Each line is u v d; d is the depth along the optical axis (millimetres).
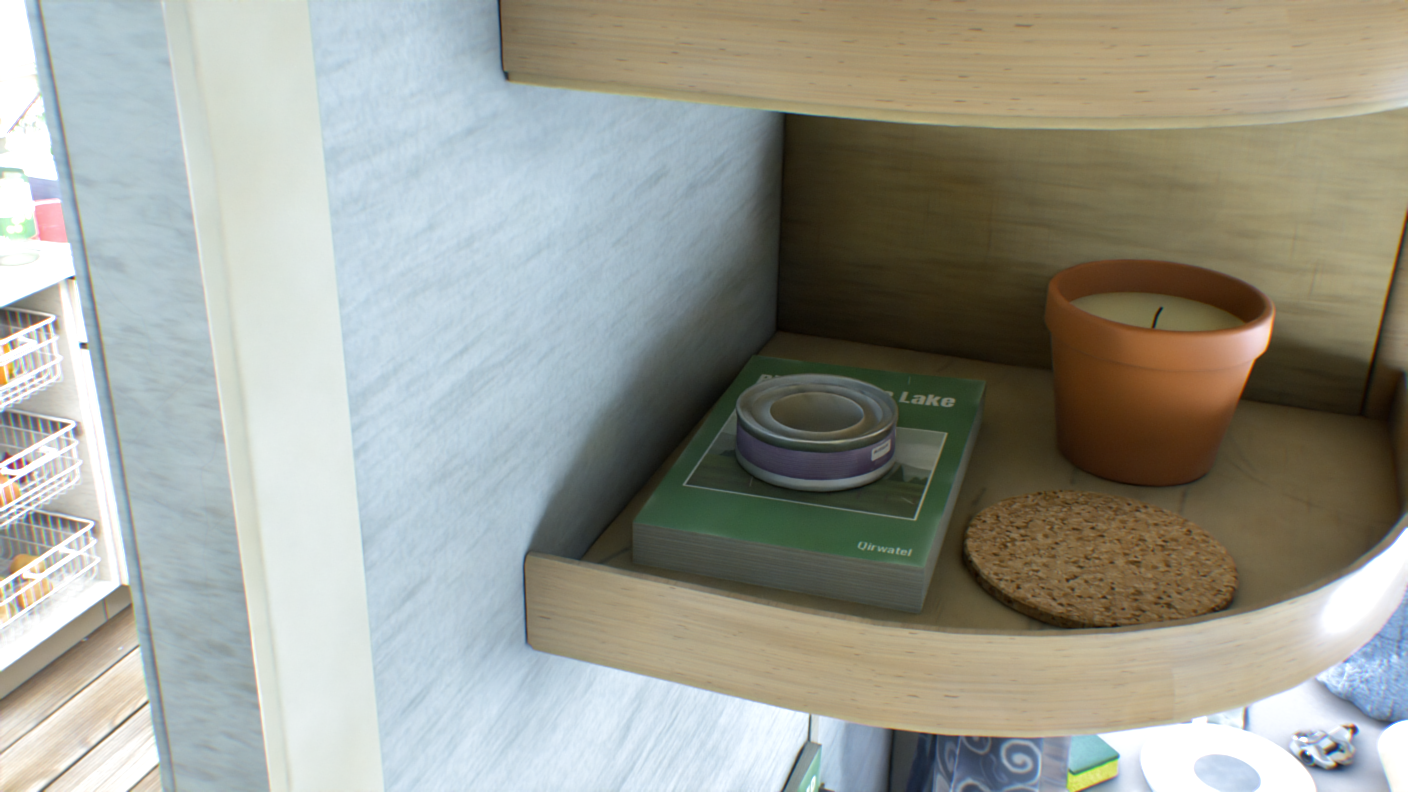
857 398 611
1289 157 658
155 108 328
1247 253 680
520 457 502
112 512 3135
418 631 453
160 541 382
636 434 606
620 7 424
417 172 408
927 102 407
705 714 772
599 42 430
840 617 486
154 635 397
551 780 579
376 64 381
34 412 3067
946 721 491
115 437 373
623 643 517
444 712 479
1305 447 663
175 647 396
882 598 536
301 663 386
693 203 626
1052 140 689
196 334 350
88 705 2997
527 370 496
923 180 718
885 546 540
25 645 2981
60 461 3099
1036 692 485
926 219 725
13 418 3075
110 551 3165
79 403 3014
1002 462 644
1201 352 586
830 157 729
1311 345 687
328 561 390
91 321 360
